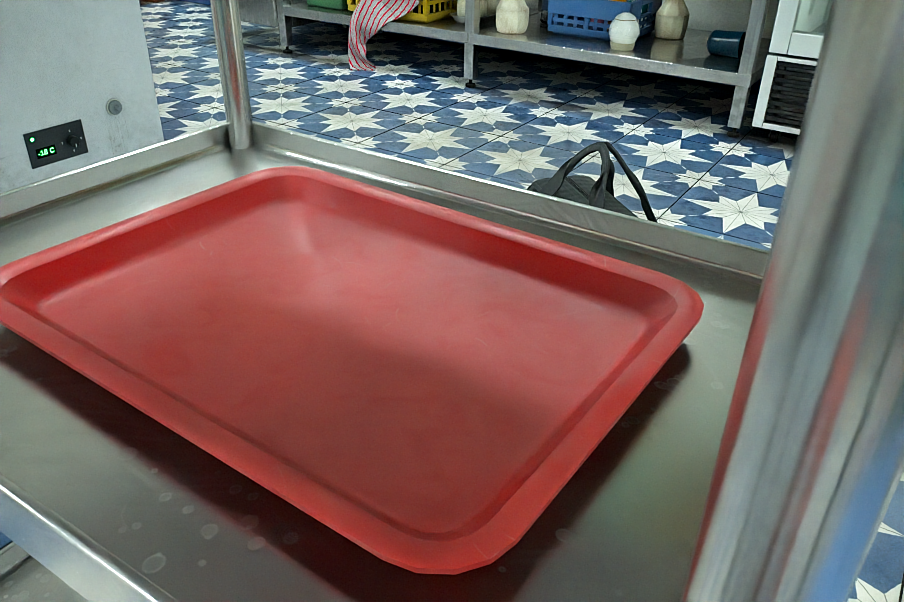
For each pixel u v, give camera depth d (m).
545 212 0.594
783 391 0.100
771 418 0.103
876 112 0.080
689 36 2.637
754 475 0.108
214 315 0.465
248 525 0.323
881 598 0.846
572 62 3.085
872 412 0.095
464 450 0.363
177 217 0.556
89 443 0.366
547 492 0.313
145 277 0.505
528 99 2.593
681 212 1.776
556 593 0.296
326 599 0.292
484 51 3.232
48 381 0.408
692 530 0.325
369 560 0.308
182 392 0.398
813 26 2.336
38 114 1.661
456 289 0.499
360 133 2.241
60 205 0.610
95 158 1.807
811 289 0.093
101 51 1.741
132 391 0.366
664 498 0.341
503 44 2.556
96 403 0.393
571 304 0.485
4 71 1.574
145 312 0.467
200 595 0.292
